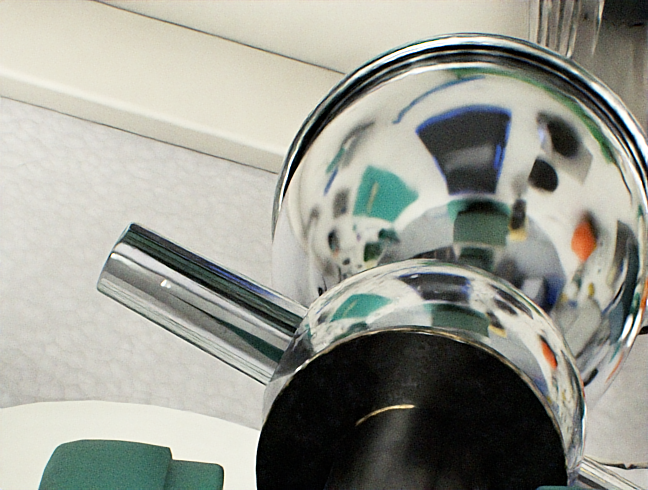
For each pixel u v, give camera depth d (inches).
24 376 21.11
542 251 6.18
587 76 7.68
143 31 24.12
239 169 24.04
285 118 23.92
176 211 23.29
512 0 23.27
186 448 14.33
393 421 4.74
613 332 6.56
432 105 6.80
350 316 5.08
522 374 4.78
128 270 5.28
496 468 4.88
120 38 23.92
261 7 23.98
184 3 24.10
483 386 4.80
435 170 6.34
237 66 24.24
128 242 5.28
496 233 6.13
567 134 6.82
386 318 5.02
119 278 5.29
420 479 4.32
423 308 5.02
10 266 22.00
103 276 5.30
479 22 23.68
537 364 5.04
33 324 21.59
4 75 23.06
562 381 5.11
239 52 24.41
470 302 5.06
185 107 23.52
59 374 21.27
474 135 6.53
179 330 5.34
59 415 14.58
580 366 6.36
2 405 20.79
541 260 6.16
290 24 24.17
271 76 24.32
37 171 23.02
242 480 14.32
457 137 6.51
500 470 4.88
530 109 6.86
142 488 3.53
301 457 4.95
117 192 23.19
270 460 4.97
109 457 3.66
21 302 21.73
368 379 4.84
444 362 4.79
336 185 6.59
